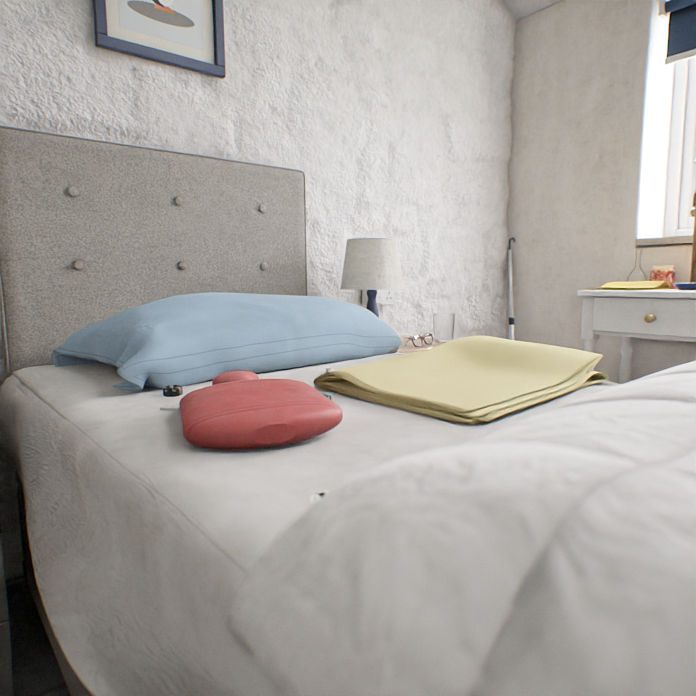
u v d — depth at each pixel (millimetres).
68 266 1326
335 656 189
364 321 1305
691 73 2197
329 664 189
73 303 1340
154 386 958
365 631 188
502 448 272
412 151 2130
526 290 2556
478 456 259
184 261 1514
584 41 2240
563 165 2358
